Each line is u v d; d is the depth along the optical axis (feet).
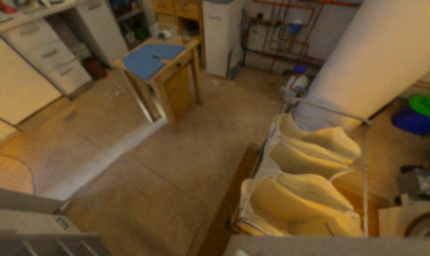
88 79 6.838
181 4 5.840
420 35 2.462
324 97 4.125
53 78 5.793
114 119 5.959
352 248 0.402
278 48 6.281
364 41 2.986
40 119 5.837
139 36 8.880
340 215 2.030
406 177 4.030
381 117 5.569
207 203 4.097
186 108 5.761
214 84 6.992
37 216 3.215
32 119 5.638
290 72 6.876
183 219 3.899
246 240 1.739
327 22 5.229
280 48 6.540
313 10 4.985
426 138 5.007
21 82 4.996
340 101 3.849
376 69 3.043
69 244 2.742
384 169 4.464
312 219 2.684
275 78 7.093
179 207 4.064
